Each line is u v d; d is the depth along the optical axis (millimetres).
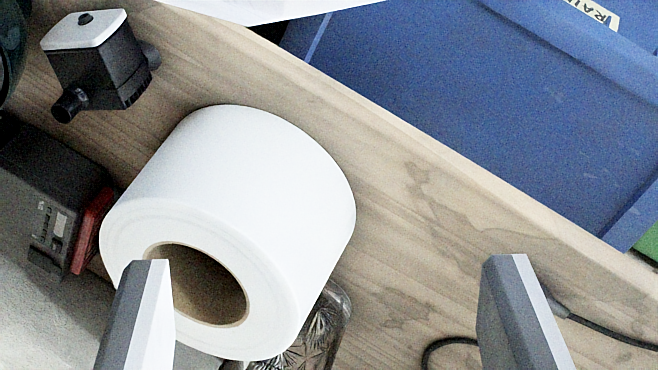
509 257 203
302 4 189
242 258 653
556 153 978
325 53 1006
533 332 177
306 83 682
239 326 705
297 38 997
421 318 794
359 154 703
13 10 672
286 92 691
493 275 198
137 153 793
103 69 675
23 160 793
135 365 168
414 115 1016
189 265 745
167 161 683
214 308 729
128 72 690
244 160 674
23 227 825
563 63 907
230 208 646
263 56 683
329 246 702
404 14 939
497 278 196
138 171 807
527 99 949
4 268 901
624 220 989
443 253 736
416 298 780
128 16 699
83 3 707
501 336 185
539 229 685
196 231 653
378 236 751
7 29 661
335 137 701
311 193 689
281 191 671
